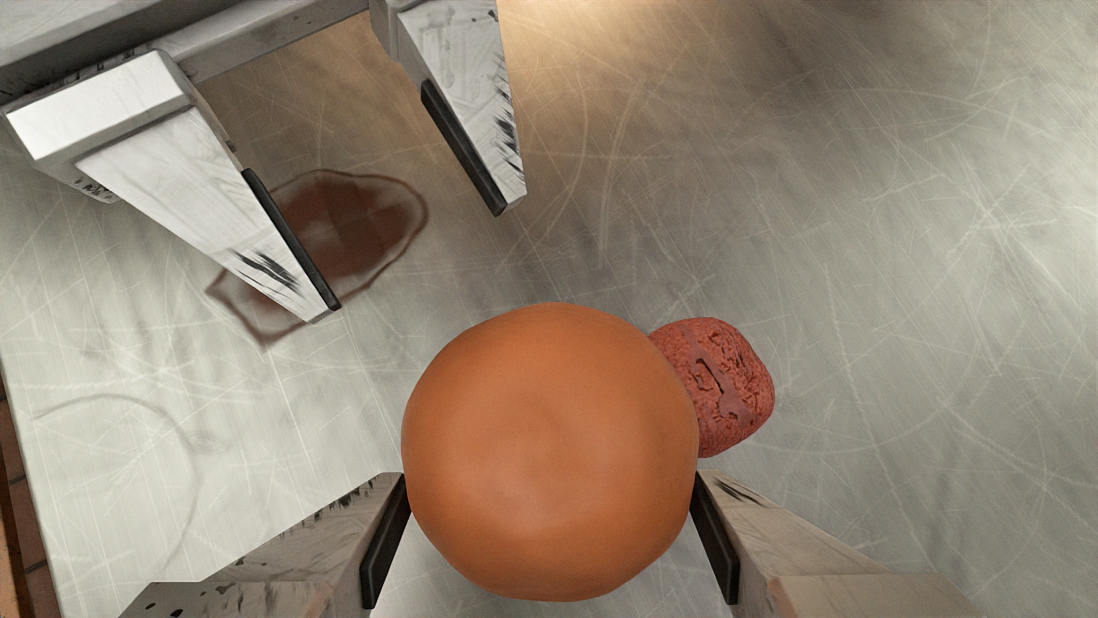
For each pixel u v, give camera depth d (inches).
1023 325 12.34
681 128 13.04
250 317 10.81
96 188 4.46
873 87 13.95
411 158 12.15
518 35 13.40
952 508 10.98
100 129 3.96
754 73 13.72
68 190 11.22
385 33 5.14
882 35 14.50
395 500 4.85
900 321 12.09
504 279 11.53
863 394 11.51
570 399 4.16
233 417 10.24
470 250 11.65
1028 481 11.29
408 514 5.15
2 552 34.83
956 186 13.29
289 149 11.95
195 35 4.44
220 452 10.04
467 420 4.22
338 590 3.65
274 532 9.74
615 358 4.37
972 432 11.49
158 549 9.49
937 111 13.92
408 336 10.99
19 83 3.99
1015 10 15.25
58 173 4.02
